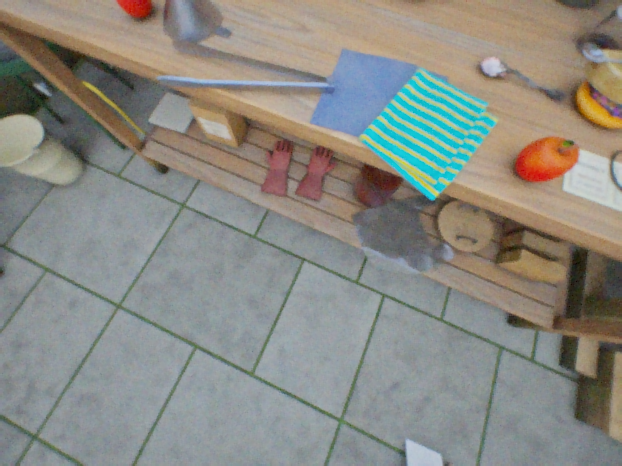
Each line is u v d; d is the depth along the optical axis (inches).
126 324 42.59
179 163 42.11
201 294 44.15
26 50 25.27
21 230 47.29
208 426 38.38
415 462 35.76
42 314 42.89
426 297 44.33
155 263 45.68
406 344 42.08
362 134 13.83
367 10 17.19
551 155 11.47
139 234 47.28
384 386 40.22
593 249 16.49
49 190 49.95
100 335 42.20
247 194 40.55
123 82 54.56
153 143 43.21
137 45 16.02
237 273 45.29
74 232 47.27
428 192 13.83
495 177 13.46
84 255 46.00
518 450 37.88
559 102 15.01
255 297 44.09
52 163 44.69
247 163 42.21
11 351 41.16
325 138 14.81
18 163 40.71
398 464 37.26
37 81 38.39
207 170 41.77
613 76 12.79
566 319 34.00
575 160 11.37
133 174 50.94
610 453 37.88
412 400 39.68
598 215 12.87
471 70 15.69
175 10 15.08
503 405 39.60
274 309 43.52
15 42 24.34
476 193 13.59
